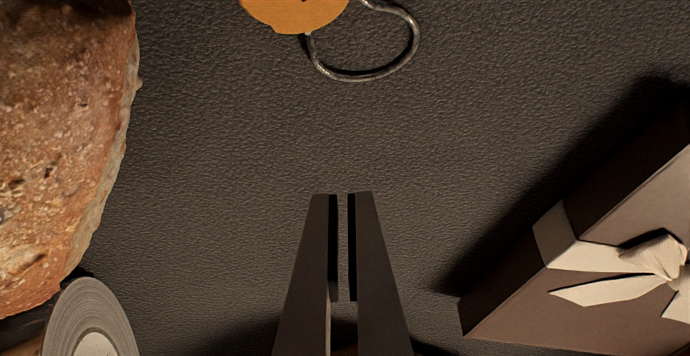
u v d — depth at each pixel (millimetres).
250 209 414
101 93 258
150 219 413
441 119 371
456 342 560
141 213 408
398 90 353
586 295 462
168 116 353
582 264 433
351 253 202
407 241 452
